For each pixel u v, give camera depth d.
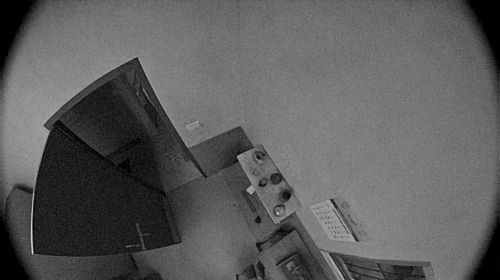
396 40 0.172
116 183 0.987
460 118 0.091
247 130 1.480
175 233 1.732
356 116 0.381
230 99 1.244
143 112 2.152
